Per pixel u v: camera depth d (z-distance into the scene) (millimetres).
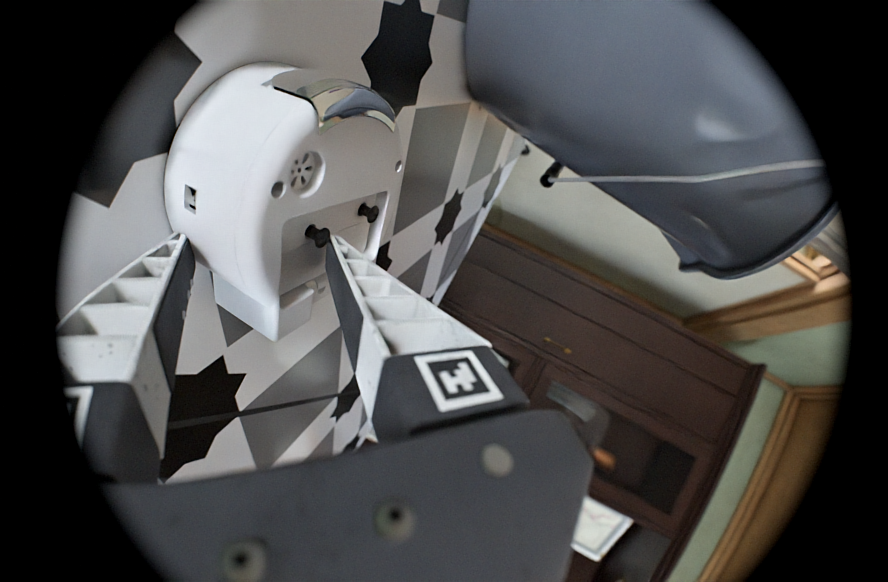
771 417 1679
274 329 141
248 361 209
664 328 1406
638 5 166
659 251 1344
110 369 72
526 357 1443
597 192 1215
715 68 162
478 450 64
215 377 186
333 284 141
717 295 1391
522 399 90
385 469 56
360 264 136
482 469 61
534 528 54
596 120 223
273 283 126
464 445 64
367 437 1770
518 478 61
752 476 1629
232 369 198
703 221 233
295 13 124
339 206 153
